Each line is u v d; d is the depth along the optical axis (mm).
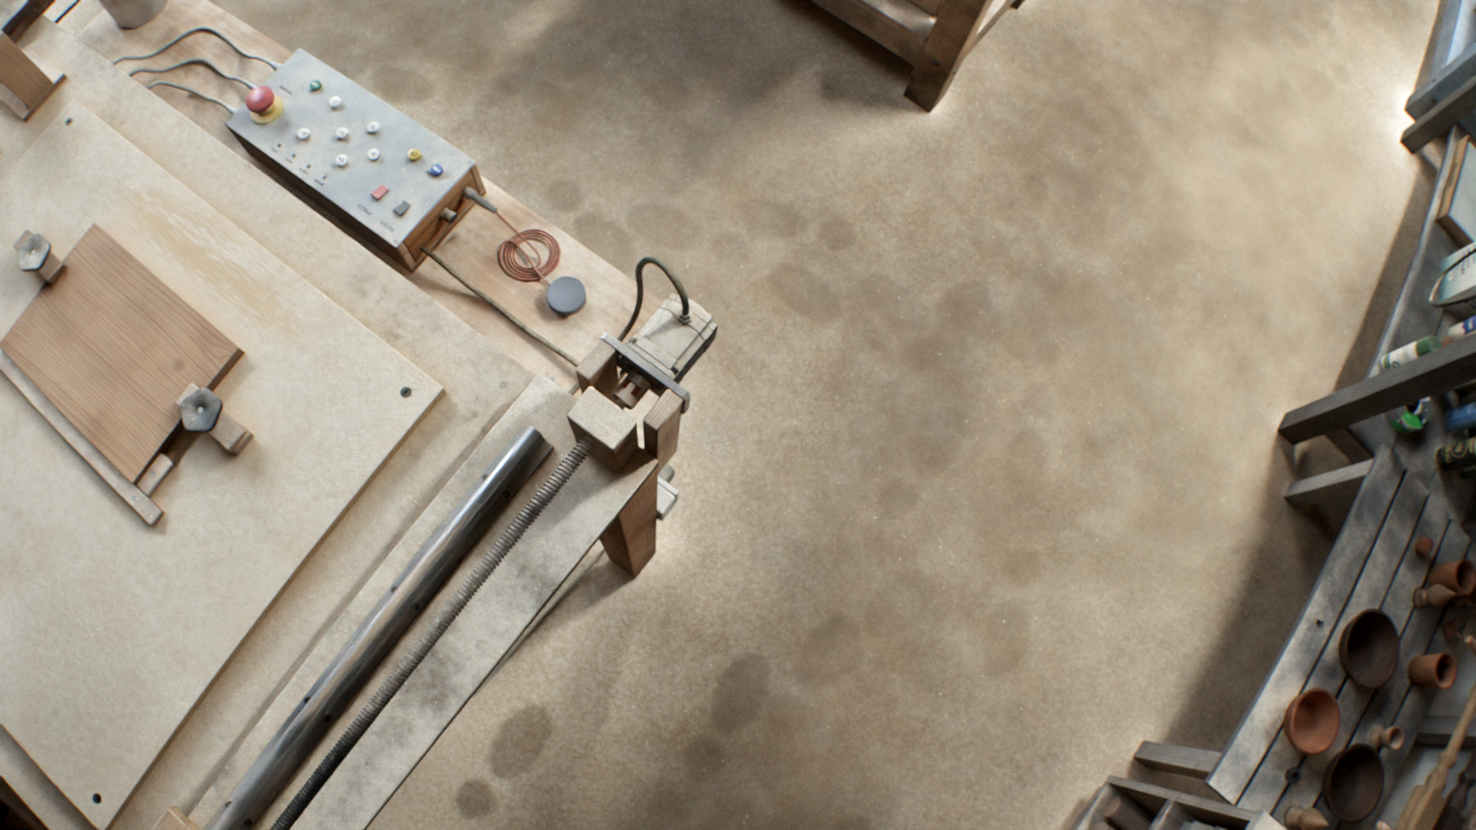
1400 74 2056
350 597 956
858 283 1928
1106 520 1856
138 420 946
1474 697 1110
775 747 1790
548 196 1956
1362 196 1985
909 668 1812
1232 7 2067
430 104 1993
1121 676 1808
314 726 889
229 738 933
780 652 1817
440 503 928
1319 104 2025
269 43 1193
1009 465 1872
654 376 824
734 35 2021
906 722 1797
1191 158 1987
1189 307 1928
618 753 1789
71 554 943
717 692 1806
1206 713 1795
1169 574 1839
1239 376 1905
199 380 953
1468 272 1623
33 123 1047
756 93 1996
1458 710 1451
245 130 1079
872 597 1833
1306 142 2005
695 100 1993
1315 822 1348
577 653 1817
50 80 1034
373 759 891
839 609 1829
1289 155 1997
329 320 981
